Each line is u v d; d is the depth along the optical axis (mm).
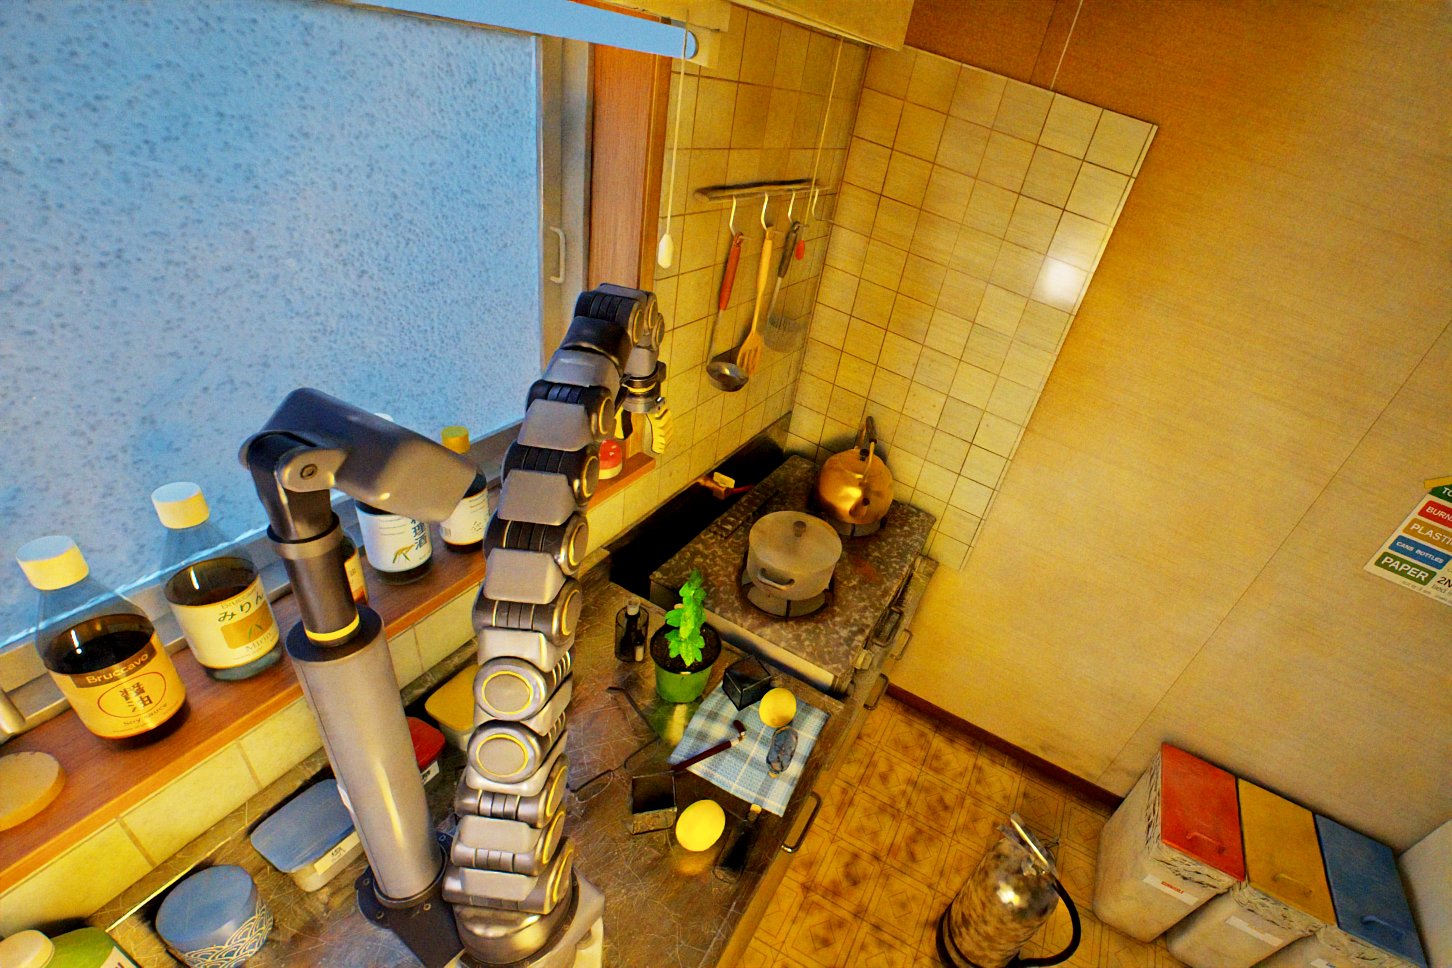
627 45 608
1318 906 1430
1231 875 1447
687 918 798
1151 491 1520
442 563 841
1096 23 1172
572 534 489
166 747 575
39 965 476
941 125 1331
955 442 1637
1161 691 1753
